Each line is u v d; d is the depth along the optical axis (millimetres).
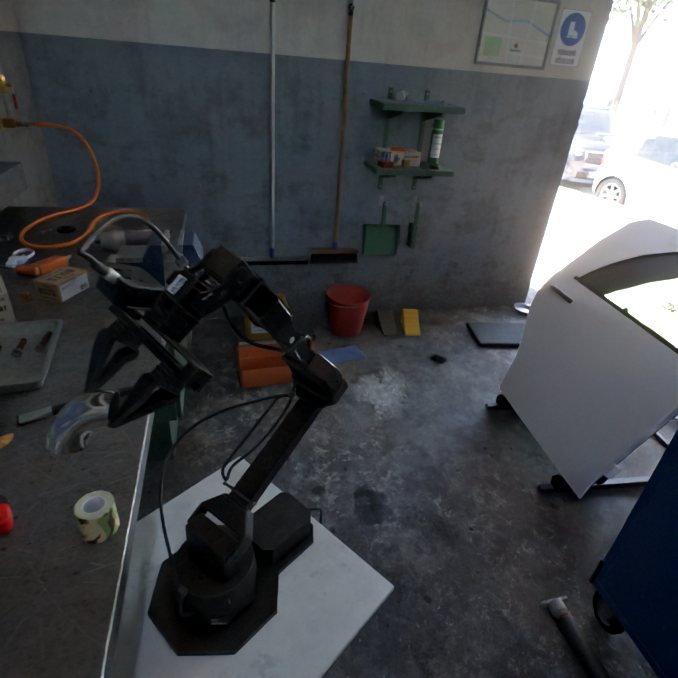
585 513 1905
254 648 716
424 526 1798
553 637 1476
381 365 2726
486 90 2730
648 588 1269
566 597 1546
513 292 3501
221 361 2649
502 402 2417
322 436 2183
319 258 2932
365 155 2760
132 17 2206
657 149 9178
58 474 765
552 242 4967
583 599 1590
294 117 2573
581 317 2211
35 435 835
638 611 1304
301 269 3027
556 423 2074
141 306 460
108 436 846
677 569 1182
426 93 2653
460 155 2888
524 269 3419
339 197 2781
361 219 2950
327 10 2363
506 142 2912
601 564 1424
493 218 3155
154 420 1874
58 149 2403
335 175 2778
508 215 3169
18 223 1737
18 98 2093
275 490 977
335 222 2855
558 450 2027
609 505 1950
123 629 726
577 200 6745
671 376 1766
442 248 3181
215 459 2013
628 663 1424
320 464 2032
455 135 2820
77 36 2196
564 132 2965
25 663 533
